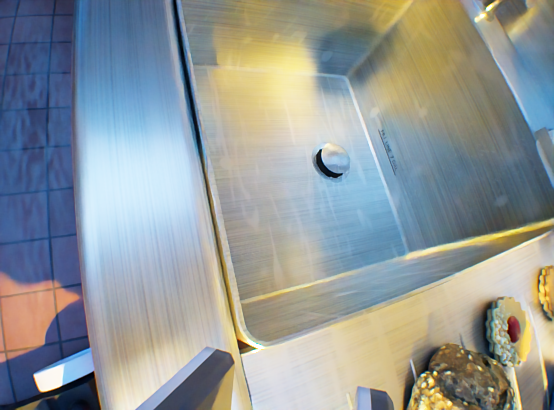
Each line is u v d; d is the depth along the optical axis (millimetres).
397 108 606
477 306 256
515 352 241
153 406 55
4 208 861
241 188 525
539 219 395
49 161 958
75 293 868
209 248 173
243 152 551
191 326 155
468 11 450
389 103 622
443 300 243
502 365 242
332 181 605
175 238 167
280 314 265
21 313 793
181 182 178
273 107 612
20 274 824
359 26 576
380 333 211
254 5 477
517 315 257
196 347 152
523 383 250
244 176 535
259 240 506
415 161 582
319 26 555
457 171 506
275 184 554
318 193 583
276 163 570
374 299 224
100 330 140
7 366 730
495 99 433
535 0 361
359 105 701
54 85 1042
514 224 429
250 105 592
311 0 492
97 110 173
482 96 451
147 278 155
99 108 174
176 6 227
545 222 386
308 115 640
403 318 222
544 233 320
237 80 600
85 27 188
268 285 487
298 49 602
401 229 629
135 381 137
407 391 203
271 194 544
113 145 170
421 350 219
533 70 464
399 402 198
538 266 315
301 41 583
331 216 577
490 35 451
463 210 504
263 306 363
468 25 451
